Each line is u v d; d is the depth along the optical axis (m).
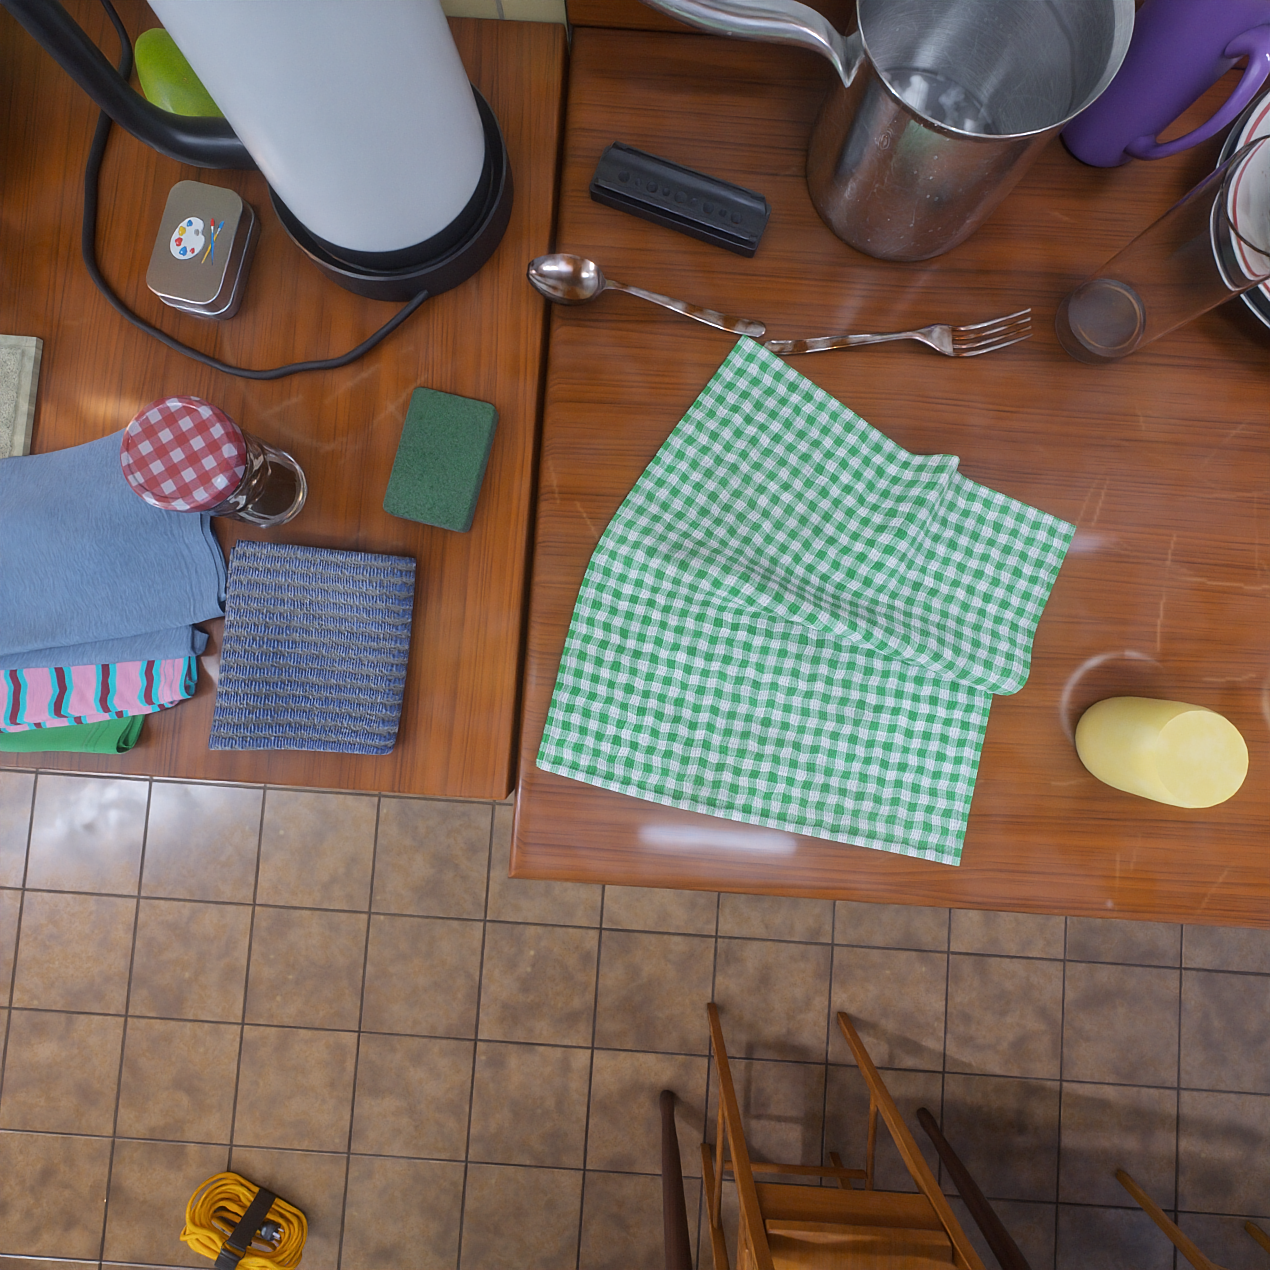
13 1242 1.194
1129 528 0.336
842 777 0.325
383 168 0.265
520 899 1.227
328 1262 1.192
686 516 0.332
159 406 0.268
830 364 0.340
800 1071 1.210
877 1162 1.202
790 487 0.333
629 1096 1.208
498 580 0.334
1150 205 0.345
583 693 0.328
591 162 0.346
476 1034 1.215
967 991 1.218
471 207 0.315
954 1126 1.205
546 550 0.335
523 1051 1.212
